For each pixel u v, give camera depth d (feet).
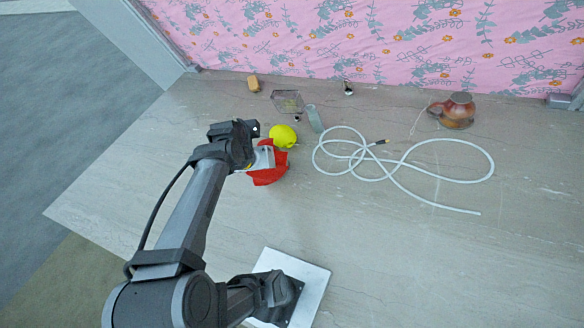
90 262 5.391
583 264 1.800
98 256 5.436
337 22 2.740
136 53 5.287
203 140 3.366
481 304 1.789
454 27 2.355
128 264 1.048
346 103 3.214
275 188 2.699
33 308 5.051
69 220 3.039
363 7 2.496
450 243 2.052
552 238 1.928
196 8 3.287
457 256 1.989
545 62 2.338
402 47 2.724
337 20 2.719
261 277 1.726
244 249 2.380
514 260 1.897
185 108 3.863
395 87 3.199
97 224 2.915
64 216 3.093
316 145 2.922
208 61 4.213
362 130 2.910
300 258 2.227
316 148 2.856
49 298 5.105
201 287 1.002
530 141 2.414
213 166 1.565
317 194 2.555
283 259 2.201
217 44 3.758
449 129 2.677
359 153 2.736
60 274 5.373
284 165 2.543
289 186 2.677
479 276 1.885
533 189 2.159
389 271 2.026
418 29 2.492
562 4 1.930
